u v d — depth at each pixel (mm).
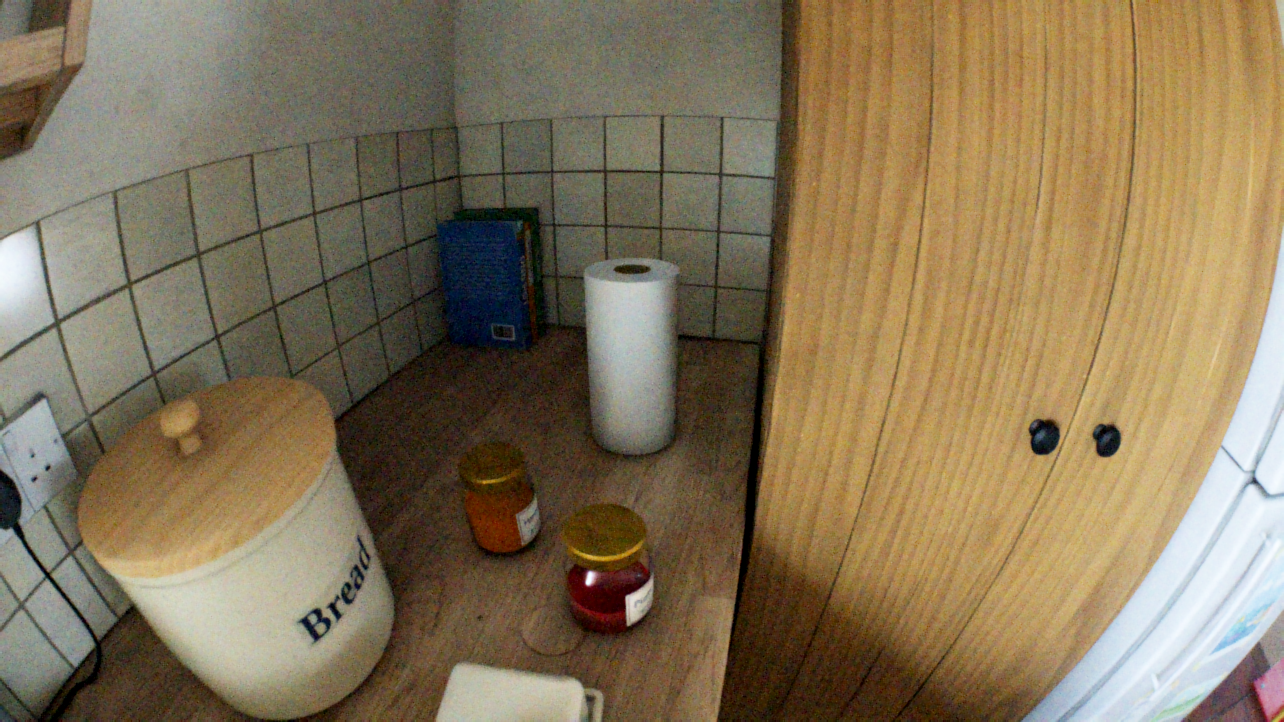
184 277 394
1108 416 383
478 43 829
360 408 723
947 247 368
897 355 416
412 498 544
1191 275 299
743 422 714
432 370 850
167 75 300
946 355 405
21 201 157
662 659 372
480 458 462
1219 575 298
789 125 454
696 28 753
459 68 857
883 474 468
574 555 362
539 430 690
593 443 664
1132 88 255
